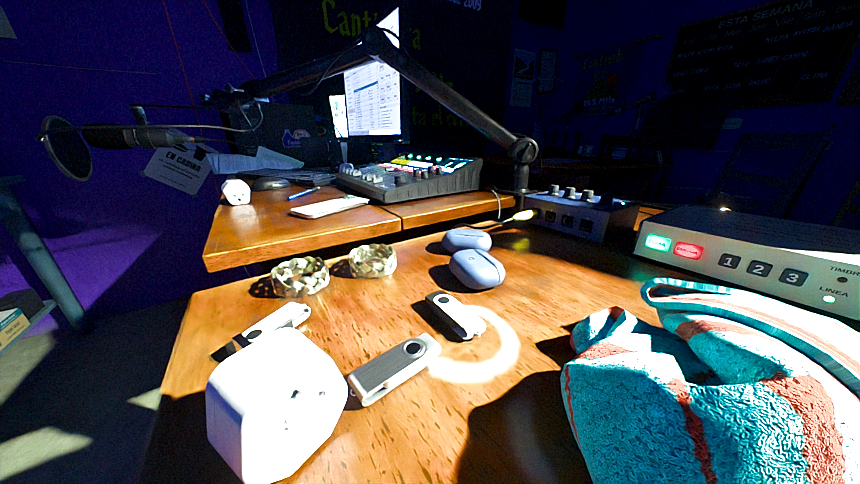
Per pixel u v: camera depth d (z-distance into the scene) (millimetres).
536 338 189
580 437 107
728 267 243
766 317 124
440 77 2005
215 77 1360
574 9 2527
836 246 222
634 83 2238
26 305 1093
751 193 1874
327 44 1556
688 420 82
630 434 90
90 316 1381
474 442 125
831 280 201
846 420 76
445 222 641
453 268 261
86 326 1292
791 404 74
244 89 686
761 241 234
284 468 108
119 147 707
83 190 1237
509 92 2458
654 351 129
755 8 1687
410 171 695
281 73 677
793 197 1670
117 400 968
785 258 217
